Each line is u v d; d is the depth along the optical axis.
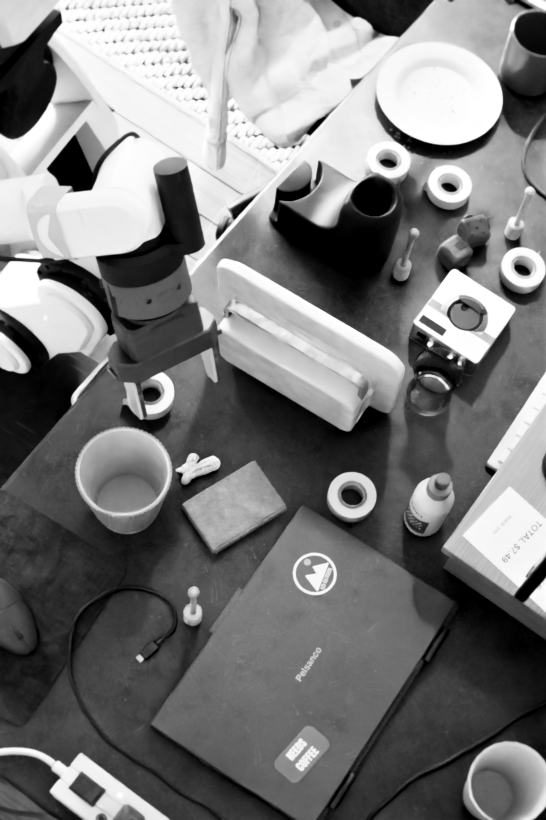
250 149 2.625
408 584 1.533
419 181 1.761
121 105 2.651
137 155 1.339
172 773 1.454
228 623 1.501
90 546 1.542
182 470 1.575
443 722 1.496
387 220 1.592
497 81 1.812
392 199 1.605
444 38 1.855
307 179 1.683
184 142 2.627
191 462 1.579
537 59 1.744
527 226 1.747
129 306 1.378
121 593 1.527
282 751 1.451
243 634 1.498
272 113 2.136
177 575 1.540
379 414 1.632
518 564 1.476
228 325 1.534
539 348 1.681
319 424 1.622
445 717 1.499
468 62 1.823
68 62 1.601
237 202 2.471
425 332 1.636
